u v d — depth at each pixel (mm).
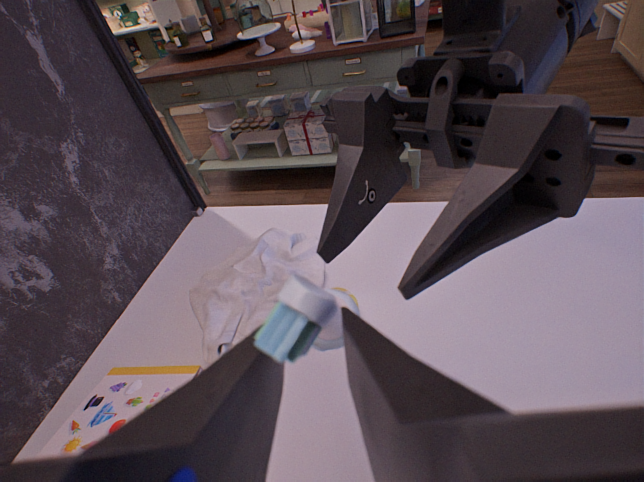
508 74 143
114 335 659
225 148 2267
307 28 1795
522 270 588
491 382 470
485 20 155
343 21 1559
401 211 756
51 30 566
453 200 137
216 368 74
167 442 52
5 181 508
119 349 633
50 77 565
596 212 648
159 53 3495
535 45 159
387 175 197
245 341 87
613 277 546
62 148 584
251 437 74
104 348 641
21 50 526
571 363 468
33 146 543
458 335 527
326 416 480
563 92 2483
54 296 574
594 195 1709
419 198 1949
